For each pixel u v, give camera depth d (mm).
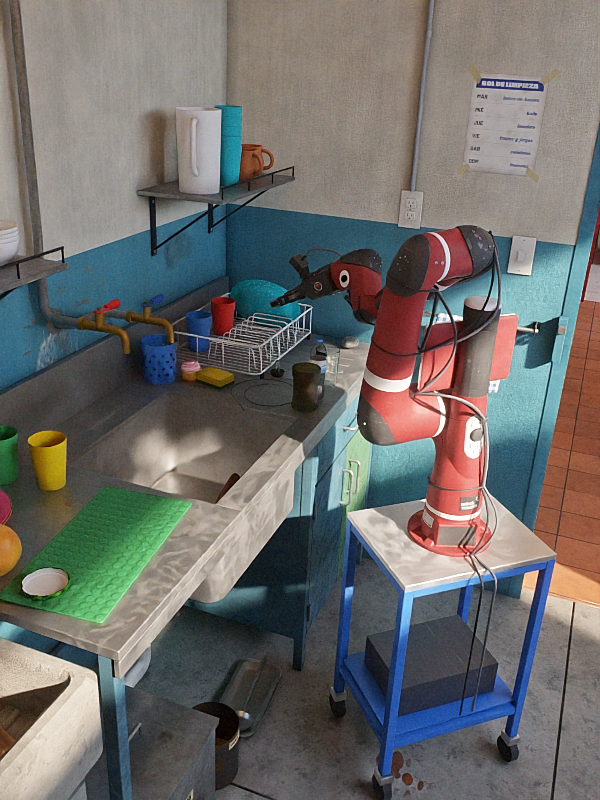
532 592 2879
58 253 1897
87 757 1238
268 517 2003
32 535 1552
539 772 2155
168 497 1703
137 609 1364
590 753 2221
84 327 1804
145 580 1438
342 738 2231
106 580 1427
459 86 2265
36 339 1882
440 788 2094
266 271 2721
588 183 2232
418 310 1602
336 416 2218
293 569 2319
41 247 1773
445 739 2244
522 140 2256
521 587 2819
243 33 2439
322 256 2622
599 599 2859
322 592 2526
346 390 2280
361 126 2412
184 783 1740
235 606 2465
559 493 3547
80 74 1846
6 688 1284
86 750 1230
